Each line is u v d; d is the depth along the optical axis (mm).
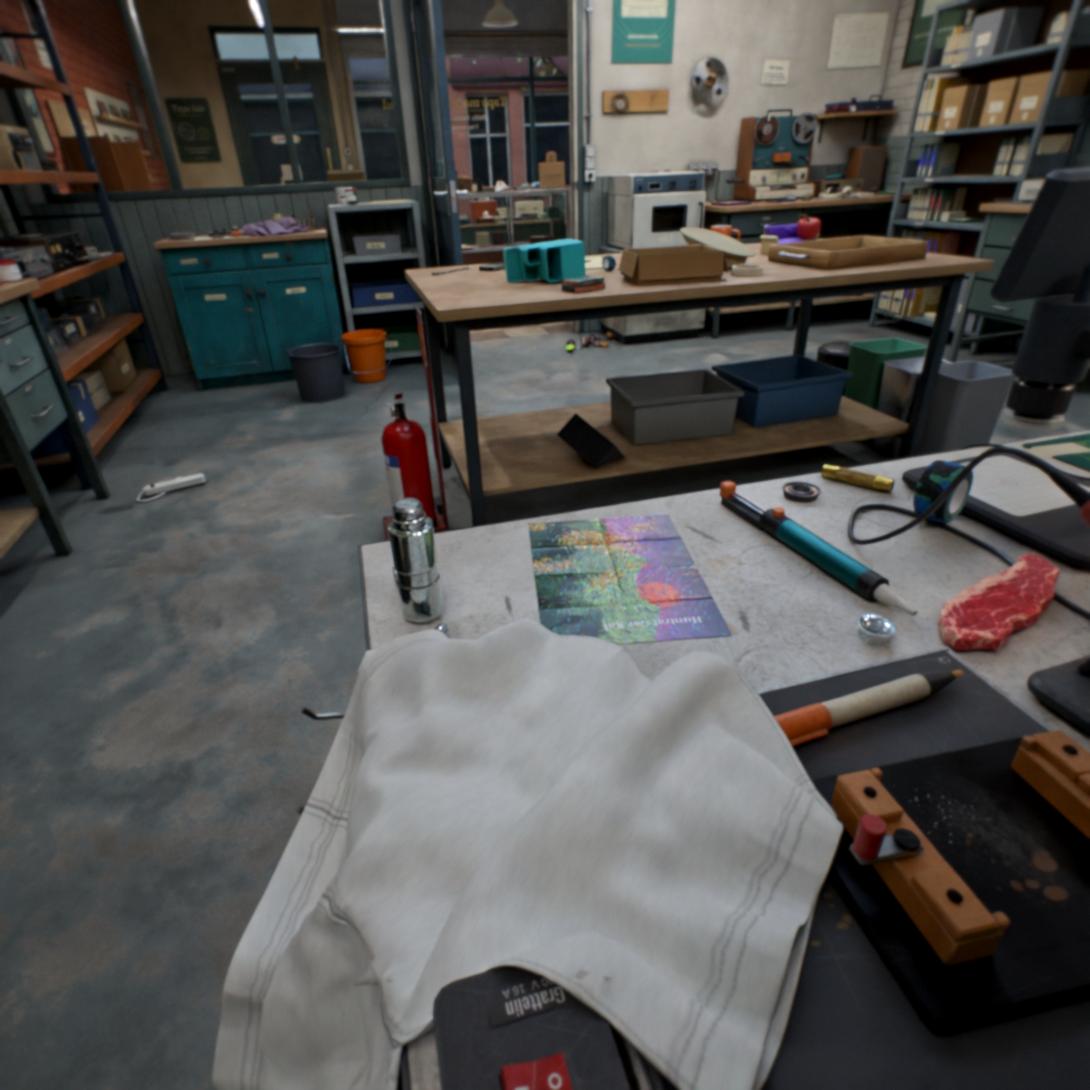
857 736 355
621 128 4474
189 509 2633
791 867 280
